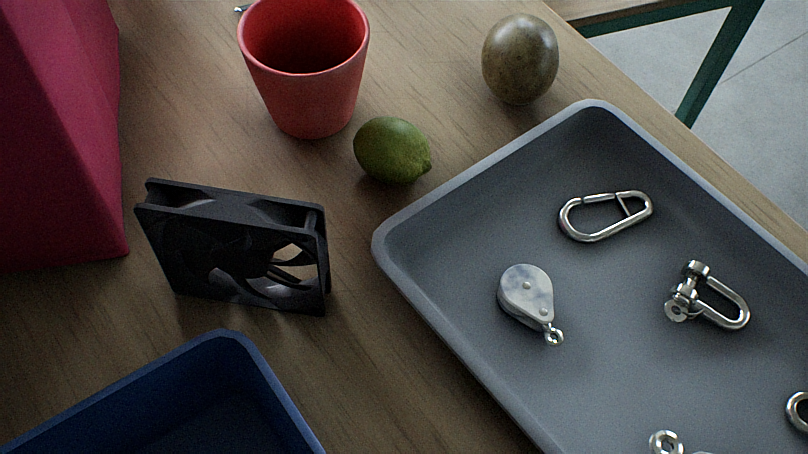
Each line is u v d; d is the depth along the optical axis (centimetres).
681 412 53.3
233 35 71.5
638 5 96.1
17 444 40.5
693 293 56.3
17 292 55.3
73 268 56.7
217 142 64.3
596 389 53.8
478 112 68.2
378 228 56.4
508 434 51.9
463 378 54.0
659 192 63.7
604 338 56.1
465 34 73.8
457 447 51.2
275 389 43.2
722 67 116.1
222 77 68.4
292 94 58.2
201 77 68.3
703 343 56.4
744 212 59.6
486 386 50.1
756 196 65.1
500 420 52.4
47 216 50.9
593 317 57.0
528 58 63.3
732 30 109.3
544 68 63.8
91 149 50.9
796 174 179.8
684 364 55.3
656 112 69.8
